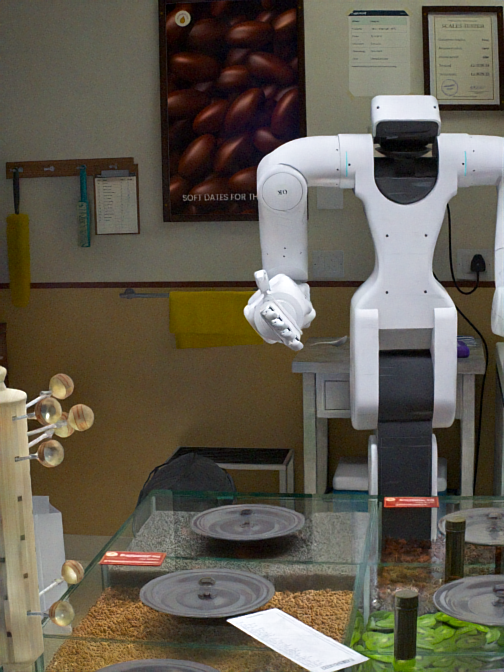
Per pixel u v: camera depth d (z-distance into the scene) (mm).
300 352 3917
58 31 4205
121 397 4387
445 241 4106
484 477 4215
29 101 4264
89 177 4274
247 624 1561
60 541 3770
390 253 2272
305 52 4077
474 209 4071
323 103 4097
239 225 4214
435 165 2250
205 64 4131
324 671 1408
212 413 4340
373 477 2369
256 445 4333
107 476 4446
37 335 4402
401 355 2358
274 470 4337
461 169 2226
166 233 4261
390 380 2324
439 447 4225
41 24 4211
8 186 4329
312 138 2251
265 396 4298
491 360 4145
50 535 3760
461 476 3760
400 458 2355
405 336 2353
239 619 1579
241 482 4365
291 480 4276
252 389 4302
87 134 4249
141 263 4294
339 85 4077
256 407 4310
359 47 4043
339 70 4069
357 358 2310
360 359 2309
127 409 4390
